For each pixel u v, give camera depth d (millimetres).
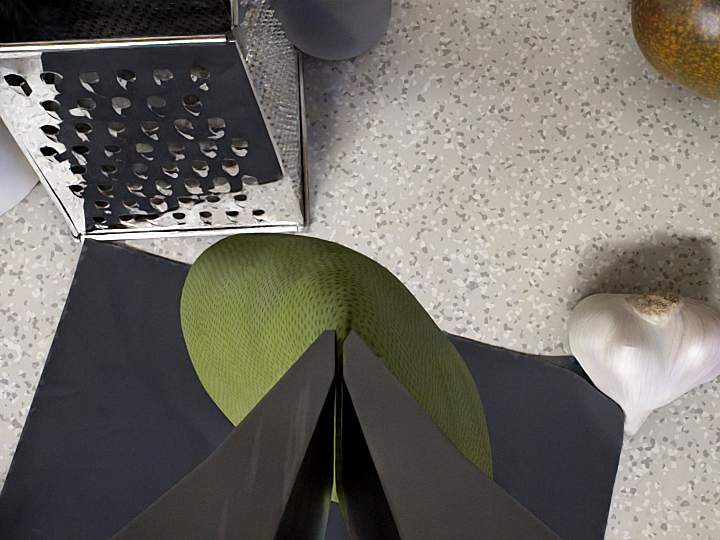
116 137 318
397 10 432
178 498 82
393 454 91
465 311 406
